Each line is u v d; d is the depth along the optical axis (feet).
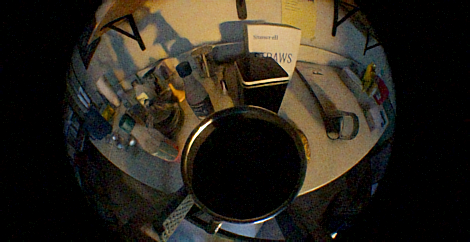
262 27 0.649
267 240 0.290
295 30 0.608
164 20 0.993
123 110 1.428
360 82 0.738
